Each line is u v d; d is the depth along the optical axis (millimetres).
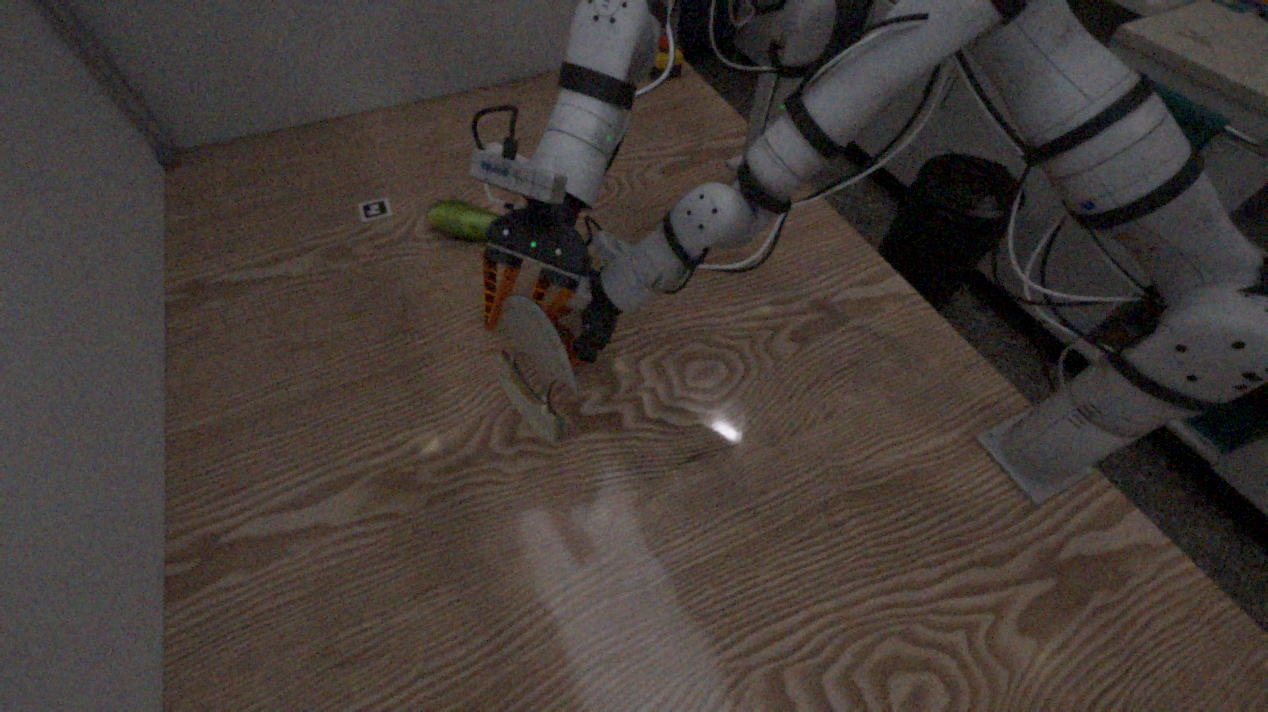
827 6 845
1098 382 620
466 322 888
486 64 1252
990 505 737
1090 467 764
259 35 1033
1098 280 1702
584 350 734
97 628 542
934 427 802
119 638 563
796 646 633
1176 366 540
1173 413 576
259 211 1023
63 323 654
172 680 599
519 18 1208
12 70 746
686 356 862
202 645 618
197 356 836
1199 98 1355
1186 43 1385
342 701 591
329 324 878
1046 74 495
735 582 671
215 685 597
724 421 798
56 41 882
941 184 1610
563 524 705
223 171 1084
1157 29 1426
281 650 617
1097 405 626
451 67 1223
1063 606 667
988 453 778
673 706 596
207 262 946
